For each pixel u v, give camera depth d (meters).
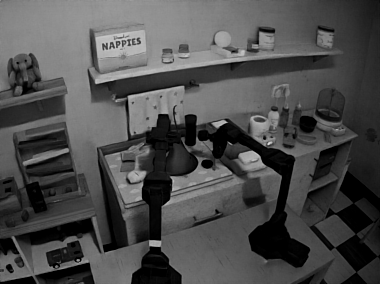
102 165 1.690
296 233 1.323
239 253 1.278
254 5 1.569
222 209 1.593
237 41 1.670
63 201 1.617
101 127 1.712
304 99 2.084
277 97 1.917
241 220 1.442
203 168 1.576
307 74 1.965
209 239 1.366
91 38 1.357
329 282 1.801
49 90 1.303
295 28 1.729
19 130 1.567
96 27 1.353
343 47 1.937
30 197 1.508
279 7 1.616
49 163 1.604
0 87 1.413
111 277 1.236
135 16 1.433
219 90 1.817
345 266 1.878
